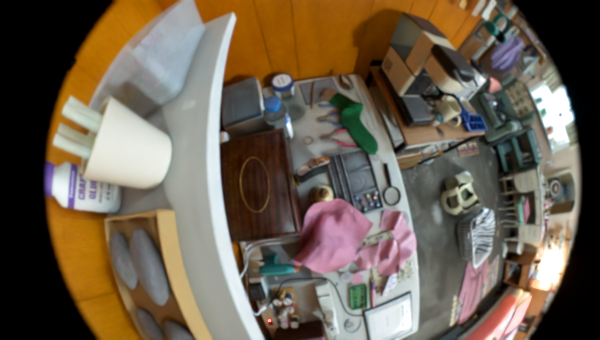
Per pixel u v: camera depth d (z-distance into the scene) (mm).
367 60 527
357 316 423
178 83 114
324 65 538
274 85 493
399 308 415
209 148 101
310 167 403
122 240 71
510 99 778
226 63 410
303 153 526
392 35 388
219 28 133
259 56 429
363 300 433
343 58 510
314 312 429
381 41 423
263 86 585
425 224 1186
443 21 256
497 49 572
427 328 959
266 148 362
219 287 82
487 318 622
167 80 111
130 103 98
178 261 79
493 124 1015
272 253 467
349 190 495
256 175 351
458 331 780
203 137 100
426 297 1049
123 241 72
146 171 73
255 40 359
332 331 329
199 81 112
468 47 931
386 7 268
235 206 339
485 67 1033
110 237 72
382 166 517
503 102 836
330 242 403
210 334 71
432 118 462
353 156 518
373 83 686
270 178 350
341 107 541
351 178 505
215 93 115
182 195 93
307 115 551
